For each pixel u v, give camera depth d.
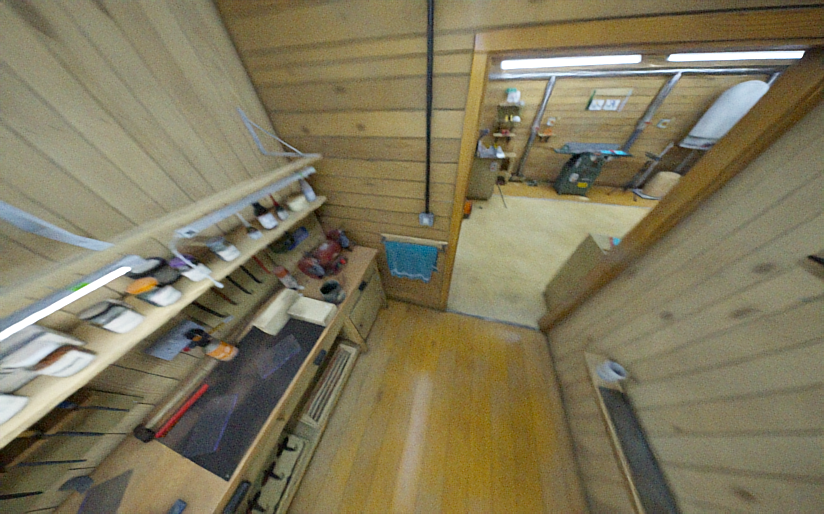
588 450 1.095
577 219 3.229
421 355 1.666
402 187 1.094
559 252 2.616
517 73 3.263
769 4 0.449
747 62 2.626
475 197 3.862
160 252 0.705
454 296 2.125
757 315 0.578
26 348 0.414
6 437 0.372
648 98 3.134
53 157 0.485
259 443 0.682
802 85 0.525
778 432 0.502
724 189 0.704
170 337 0.740
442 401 1.415
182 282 0.685
